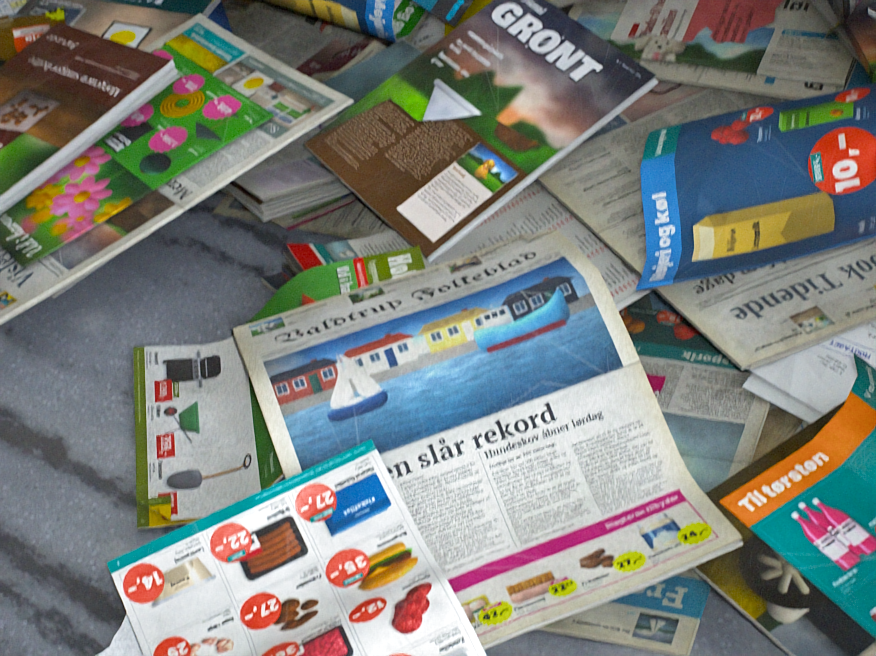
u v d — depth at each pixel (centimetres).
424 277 129.5
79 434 131.3
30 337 141.7
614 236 131.1
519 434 116.3
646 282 123.2
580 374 117.7
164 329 141.7
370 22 158.3
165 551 111.9
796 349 120.1
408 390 117.4
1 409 134.2
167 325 142.1
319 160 151.2
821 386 125.6
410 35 169.5
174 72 155.7
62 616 115.8
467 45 148.4
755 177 126.1
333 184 148.0
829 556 110.6
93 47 161.7
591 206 134.4
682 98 144.3
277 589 110.0
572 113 140.2
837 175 123.2
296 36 182.1
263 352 122.9
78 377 137.0
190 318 142.8
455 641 101.4
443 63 147.9
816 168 124.1
